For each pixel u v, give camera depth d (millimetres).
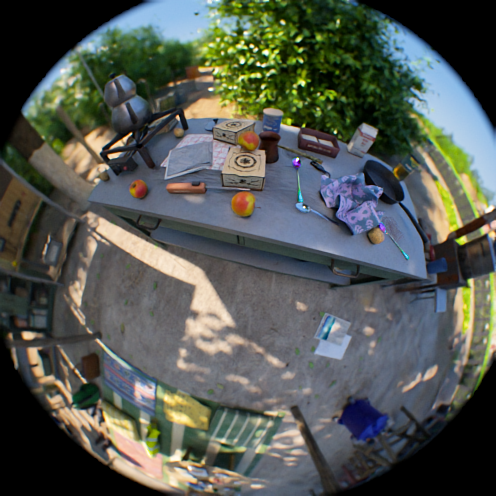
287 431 584
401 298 991
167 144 486
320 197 399
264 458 414
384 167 437
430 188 1702
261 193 395
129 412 512
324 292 1031
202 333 917
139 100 272
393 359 774
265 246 479
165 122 385
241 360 859
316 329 936
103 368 664
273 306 1001
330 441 462
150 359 795
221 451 451
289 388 768
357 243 354
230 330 935
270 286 1046
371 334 895
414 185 1617
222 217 367
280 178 417
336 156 479
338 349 868
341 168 454
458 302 865
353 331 918
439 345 694
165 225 527
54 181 648
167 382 739
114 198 392
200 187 365
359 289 1040
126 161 359
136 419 490
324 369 817
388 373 722
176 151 445
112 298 936
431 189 1707
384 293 1017
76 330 743
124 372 697
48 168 488
